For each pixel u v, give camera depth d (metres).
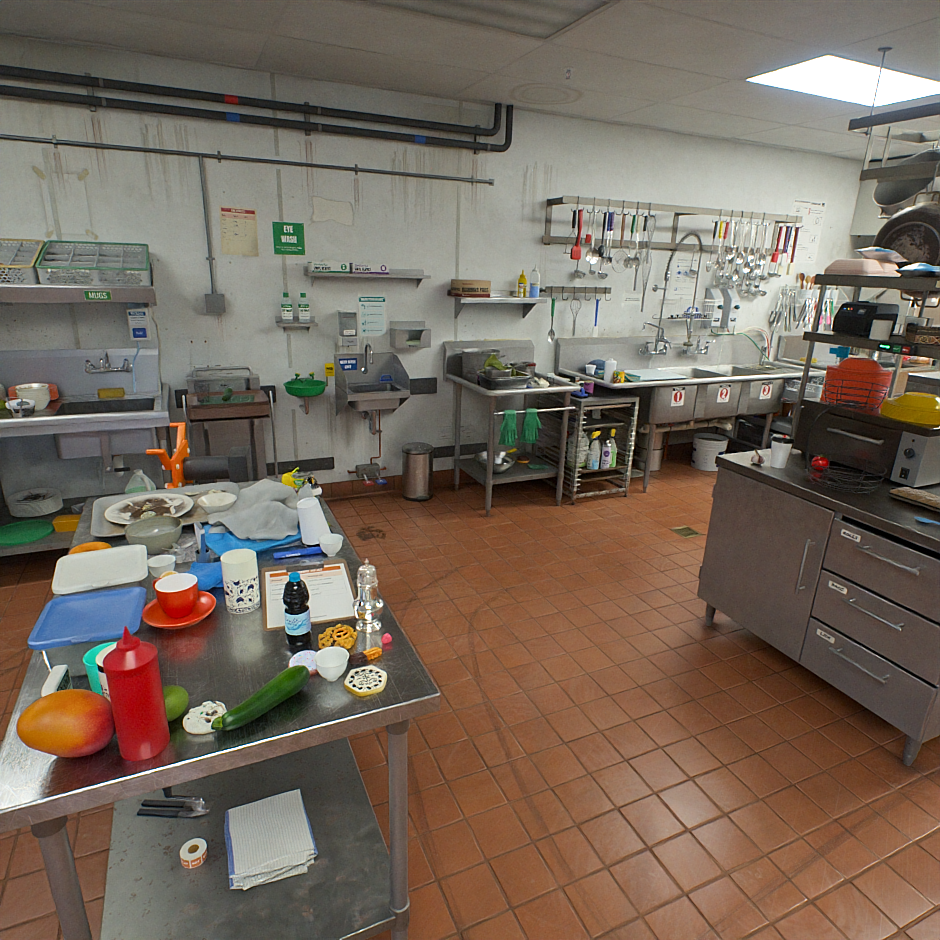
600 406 4.549
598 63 3.309
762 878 1.860
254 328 4.069
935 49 2.933
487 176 4.403
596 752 2.320
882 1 2.440
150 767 1.041
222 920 1.440
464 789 2.137
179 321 3.875
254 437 4.198
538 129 4.453
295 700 1.210
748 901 1.792
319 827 1.683
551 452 4.880
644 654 2.917
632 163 4.847
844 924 1.737
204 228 3.778
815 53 3.041
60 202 3.451
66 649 1.339
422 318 4.524
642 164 4.886
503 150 4.314
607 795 2.135
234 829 1.612
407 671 1.306
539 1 2.557
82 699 1.041
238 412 3.675
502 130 4.348
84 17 2.903
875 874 1.884
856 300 2.920
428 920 1.709
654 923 1.722
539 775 2.206
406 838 1.403
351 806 1.750
